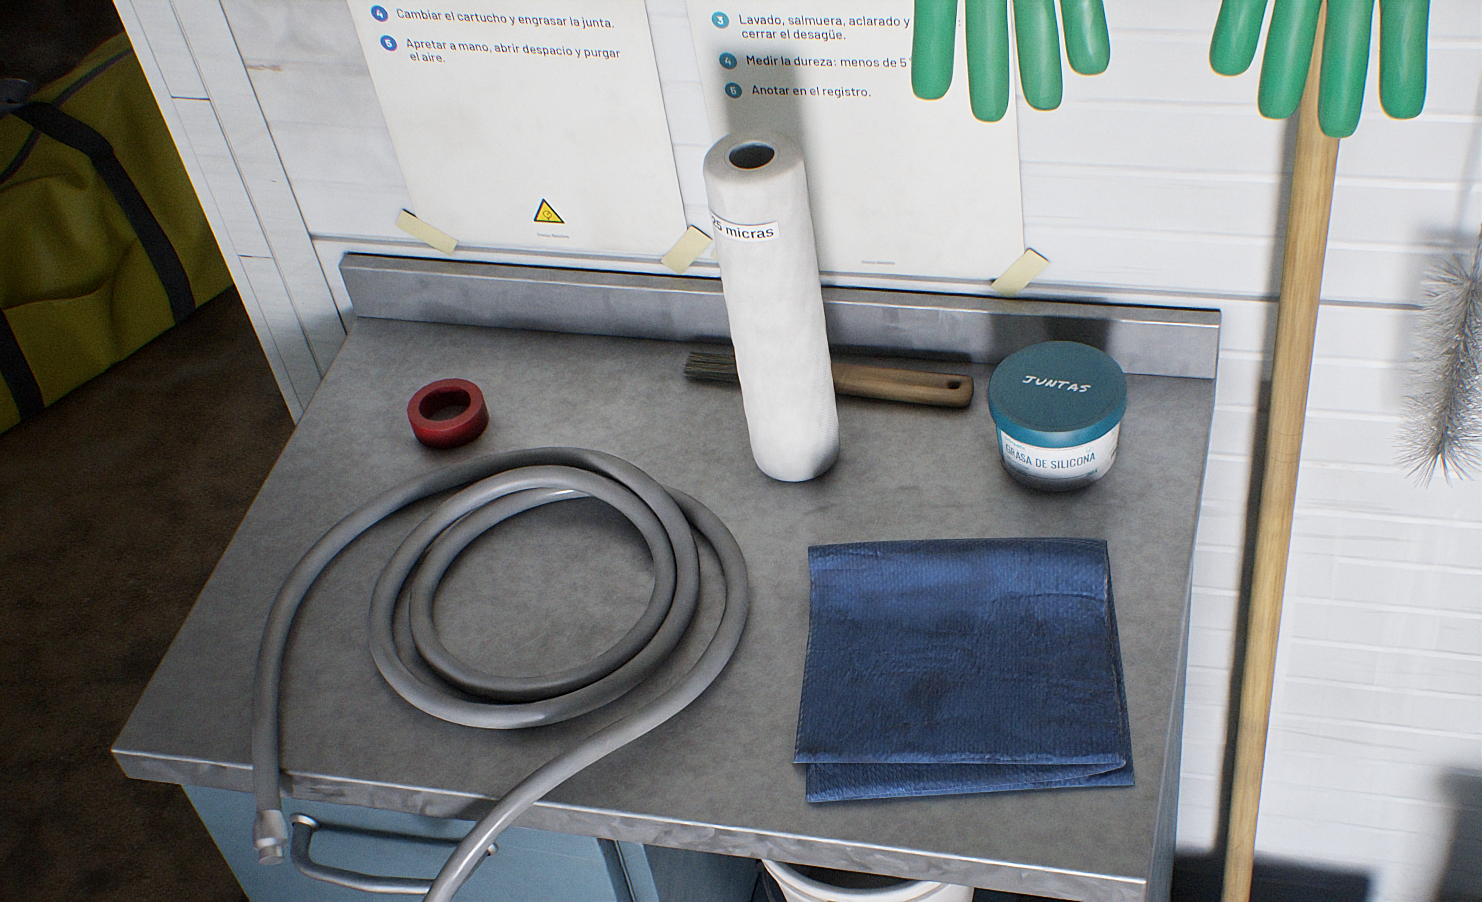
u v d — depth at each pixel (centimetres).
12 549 262.2
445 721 122.3
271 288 151.9
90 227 269.2
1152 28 118.5
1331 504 145.1
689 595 125.3
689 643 124.6
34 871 226.1
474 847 116.5
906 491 131.8
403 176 140.6
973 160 128.4
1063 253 132.8
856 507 131.3
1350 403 137.4
